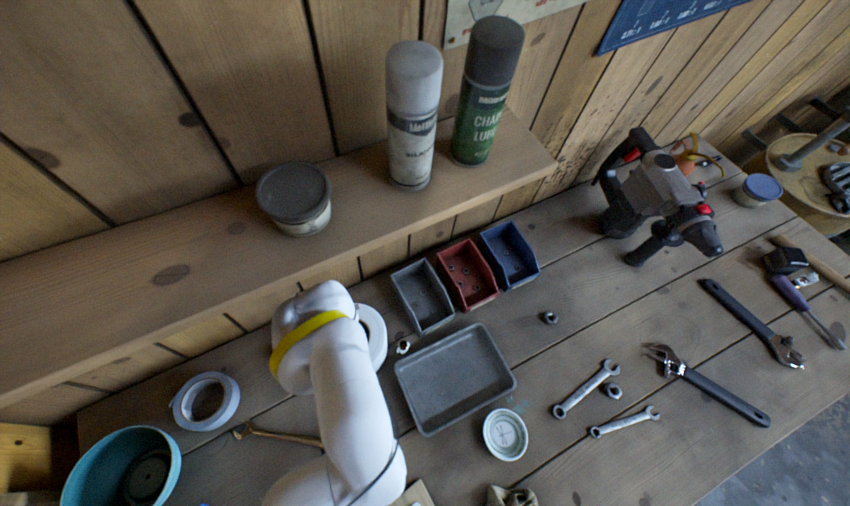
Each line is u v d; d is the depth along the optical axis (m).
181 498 0.803
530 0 0.558
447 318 0.964
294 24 0.429
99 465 0.774
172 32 0.385
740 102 1.363
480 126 0.540
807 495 1.646
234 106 0.471
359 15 0.456
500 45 0.446
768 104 1.535
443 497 0.823
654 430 0.911
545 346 0.987
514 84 0.694
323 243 0.533
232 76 0.442
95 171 0.461
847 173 1.432
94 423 0.860
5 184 0.432
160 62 0.401
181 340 0.852
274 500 0.462
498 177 0.609
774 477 1.667
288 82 0.478
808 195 1.380
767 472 1.674
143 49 0.386
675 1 0.728
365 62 0.507
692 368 0.991
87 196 0.481
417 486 0.820
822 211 1.340
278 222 0.502
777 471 1.679
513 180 0.608
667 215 0.947
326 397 0.462
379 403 0.457
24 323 0.464
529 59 0.661
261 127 0.510
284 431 0.864
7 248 0.492
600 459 0.875
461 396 0.913
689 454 0.894
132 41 0.378
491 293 1.044
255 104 0.481
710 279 1.092
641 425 0.914
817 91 1.711
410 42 0.440
